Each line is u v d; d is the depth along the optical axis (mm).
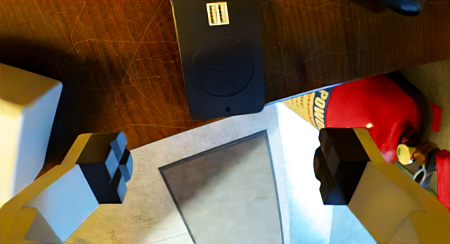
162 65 196
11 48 181
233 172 1111
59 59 190
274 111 963
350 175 58
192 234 1307
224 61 157
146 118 221
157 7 171
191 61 158
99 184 78
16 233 57
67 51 187
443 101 222
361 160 54
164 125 225
